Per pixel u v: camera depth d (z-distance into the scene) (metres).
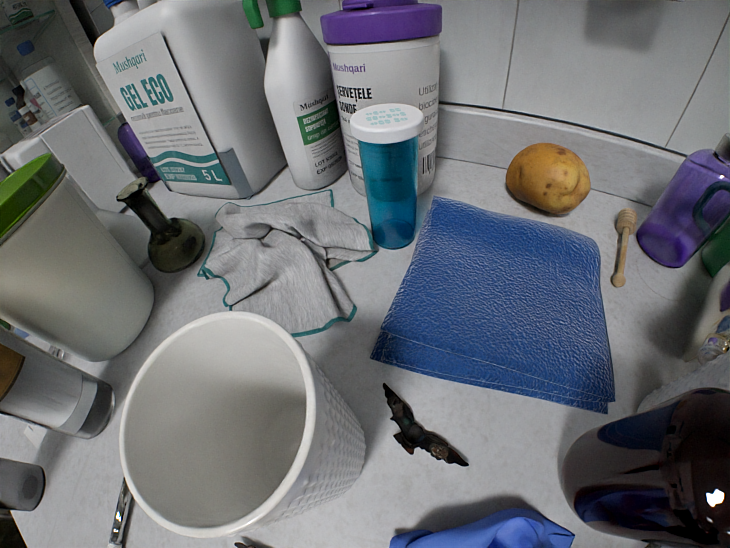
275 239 0.261
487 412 0.171
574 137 0.265
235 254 0.250
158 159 0.327
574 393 0.160
